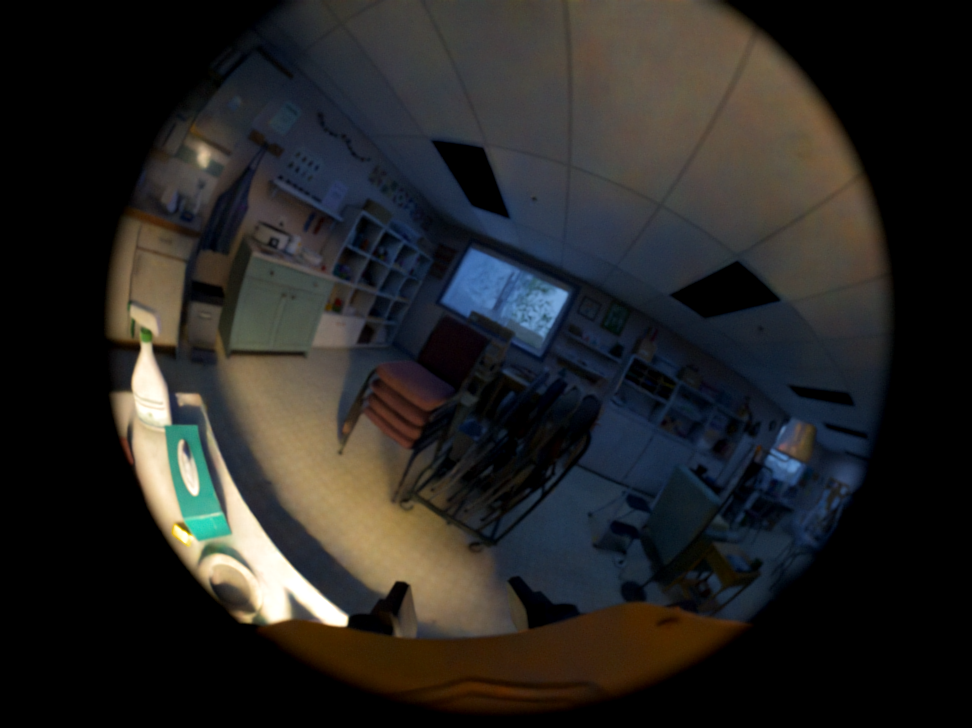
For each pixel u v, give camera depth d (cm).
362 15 31.5
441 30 48.4
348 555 58.1
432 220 352.8
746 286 110.8
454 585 68.0
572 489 212.6
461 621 46.8
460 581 71.8
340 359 235.8
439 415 130.0
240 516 14.6
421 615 43.9
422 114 122.0
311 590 12.4
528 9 32.1
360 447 136.7
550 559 105.8
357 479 108.5
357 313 279.4
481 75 76.1
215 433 55.5
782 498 149.0
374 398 117.1
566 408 119.6
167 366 44.0
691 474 133.6
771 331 120.7
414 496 104.9
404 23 42.5
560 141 106.9
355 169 188.6
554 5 27.6
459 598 60.6
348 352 264.4
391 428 115.2
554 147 114.2
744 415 231.3
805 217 36.9
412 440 115.4
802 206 35.1
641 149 82.2
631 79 48.8
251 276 107.1
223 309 112.5
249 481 54.0
